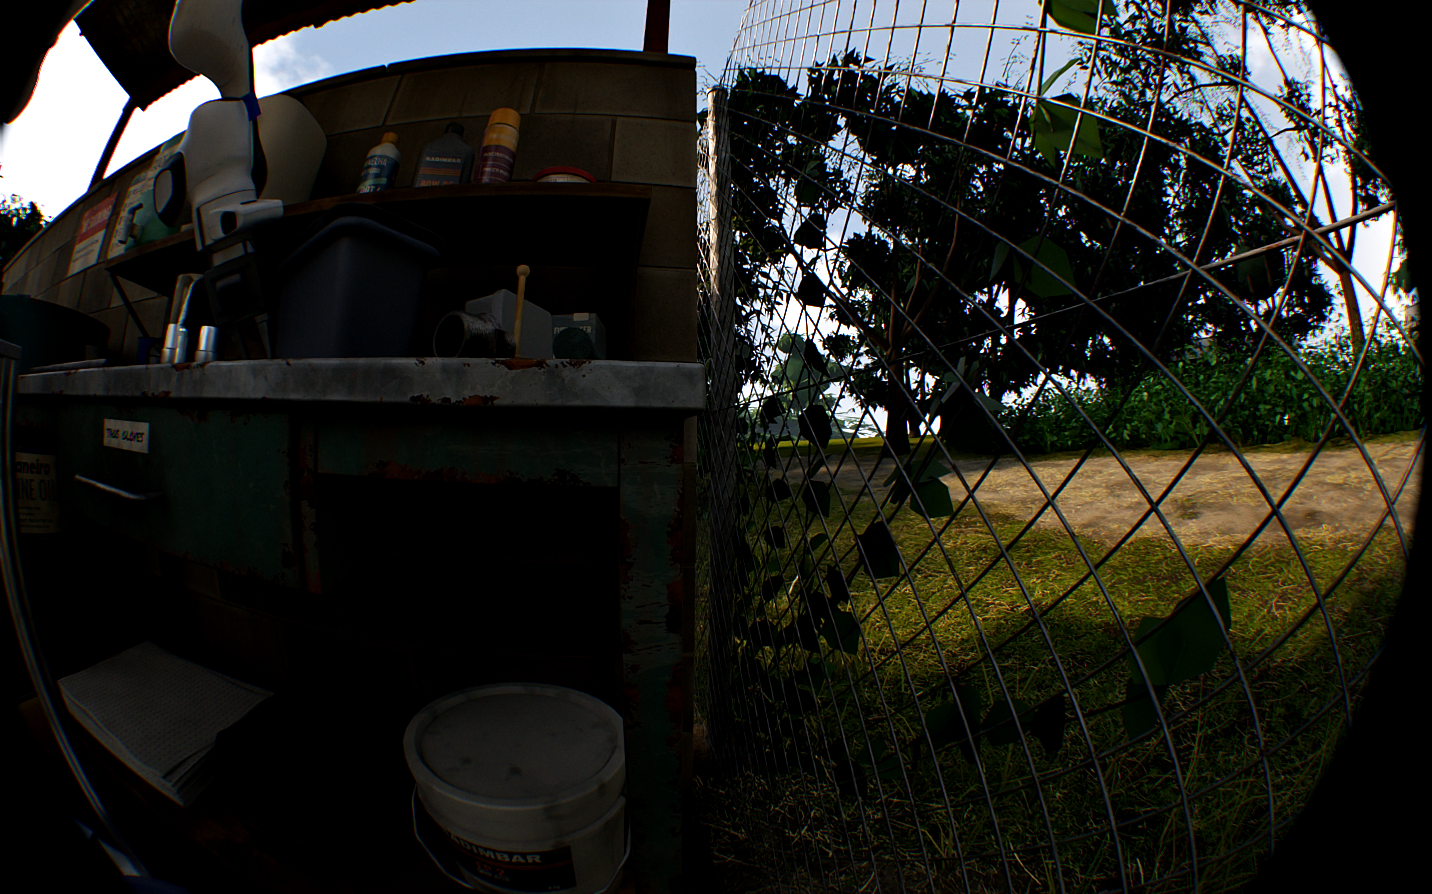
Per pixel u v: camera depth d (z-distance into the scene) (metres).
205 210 0.259
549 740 0.410
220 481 0.212
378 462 0.248
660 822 0.255
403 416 0.254
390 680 0.744
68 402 0.154
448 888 0.298
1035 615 0.201
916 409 0.343
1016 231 0.297
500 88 0.896
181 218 0.267
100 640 0.304
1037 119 0.243
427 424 0.257
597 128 0.928
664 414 0.279
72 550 0.286
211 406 0.251
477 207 0.578
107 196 0.564
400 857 0.318
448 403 0.242
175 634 0.553
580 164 0.913
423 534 0.434
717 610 1.041
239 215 0.272
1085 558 0.173
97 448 0.170
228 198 0.275
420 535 0.425
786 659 1.565
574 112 0.923
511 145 0.645
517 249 0.736
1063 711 0.213
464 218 0.606
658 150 0.948
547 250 0.749
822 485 0.691
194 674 0.444
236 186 0.281
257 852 0.187
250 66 0.279
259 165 0.357
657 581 0.274
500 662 0.798
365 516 0.308
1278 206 0.051
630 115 0.947
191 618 0.623
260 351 0.746
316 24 0.951
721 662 1.026
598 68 0.944
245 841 0.191
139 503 0.164
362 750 0.525
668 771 0.262
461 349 0.286
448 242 0.681
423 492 0.441
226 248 0.298
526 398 0.250
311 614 0.722
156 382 0.191
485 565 0.814
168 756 0.203
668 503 0.279
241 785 0.277
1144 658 0.160
